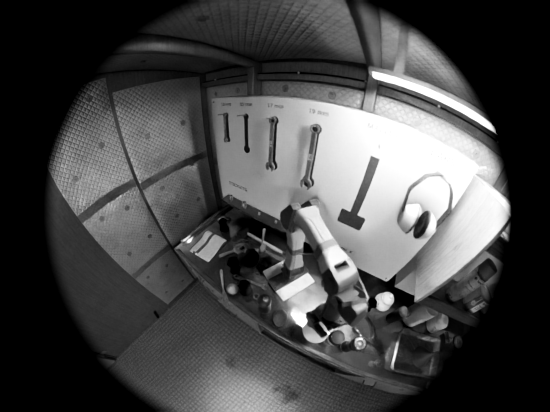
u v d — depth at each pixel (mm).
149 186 816
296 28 239
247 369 967
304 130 496
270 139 567
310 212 450
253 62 528
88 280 543
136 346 890
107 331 664
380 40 189
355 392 754
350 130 412
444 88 236
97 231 574
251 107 546
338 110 395
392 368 381
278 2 143
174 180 964
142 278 948
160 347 965
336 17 164
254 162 704
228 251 871
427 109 320
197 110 858
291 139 542
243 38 312
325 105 407
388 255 554
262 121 560
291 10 167
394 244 515
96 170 486
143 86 500
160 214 960
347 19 160
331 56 373
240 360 1026
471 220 247
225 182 915
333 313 381
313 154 511
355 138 417
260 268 814
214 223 1033
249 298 689
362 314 308
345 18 159
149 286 1026
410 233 453
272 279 748
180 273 1324
